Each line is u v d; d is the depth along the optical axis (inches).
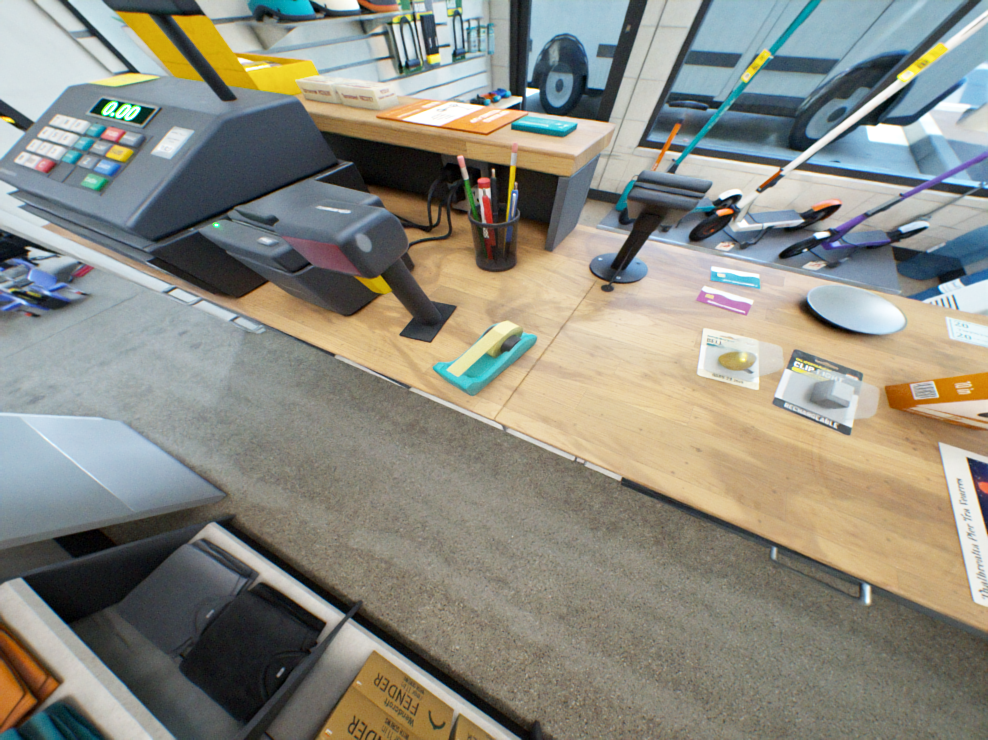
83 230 12.72
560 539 36.49
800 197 66.66
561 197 13.32
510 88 70.85
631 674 29.54
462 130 12.76
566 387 11.66
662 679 29.33
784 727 27.47
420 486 40.23
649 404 11.20
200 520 37.82
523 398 11.37
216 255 12.84
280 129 12.40
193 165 10.87
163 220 11.06
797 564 34.92
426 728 23.37
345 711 22.09
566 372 12.09
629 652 30.49
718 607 32.60
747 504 9.12
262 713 19.47
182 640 27.24
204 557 30.88
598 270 15.76
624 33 55.12
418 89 55.18
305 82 14.99
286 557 35.44
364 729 21.48
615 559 35.25
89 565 25.03
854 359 12.45
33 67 25.08
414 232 18.43
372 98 14.28
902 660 30.09
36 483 27.92
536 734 26.36
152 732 16.56
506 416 10.92
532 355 12.61
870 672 29.59
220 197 12.06
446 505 38.81
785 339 13.12
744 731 27.34
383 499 39.26
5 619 19.31
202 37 13.64
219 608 28.69
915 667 29.79
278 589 30.89
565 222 15.85
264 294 14.99
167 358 53.43
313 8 34.34
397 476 41.02
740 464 9.85
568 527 37.26
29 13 23.74
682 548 35.90
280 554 35.62
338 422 45.88
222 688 25.38
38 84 25.67
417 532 36.97
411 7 44.75
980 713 27.96
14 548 30.89
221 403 47.92
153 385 50.00
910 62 45.41
